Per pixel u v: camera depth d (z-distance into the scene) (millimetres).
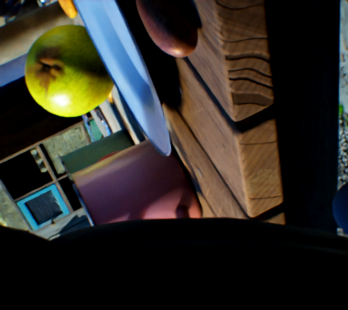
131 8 423
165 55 443
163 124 451
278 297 58
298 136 519
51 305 50
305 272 62
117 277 54
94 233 58
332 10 440
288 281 60
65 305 51
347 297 63
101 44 562
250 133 375
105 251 56
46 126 3156
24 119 3197
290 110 493
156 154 583
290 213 591
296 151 531
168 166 577
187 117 469
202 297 55
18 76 1144
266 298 58
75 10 745
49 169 3269
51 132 3134
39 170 3380
